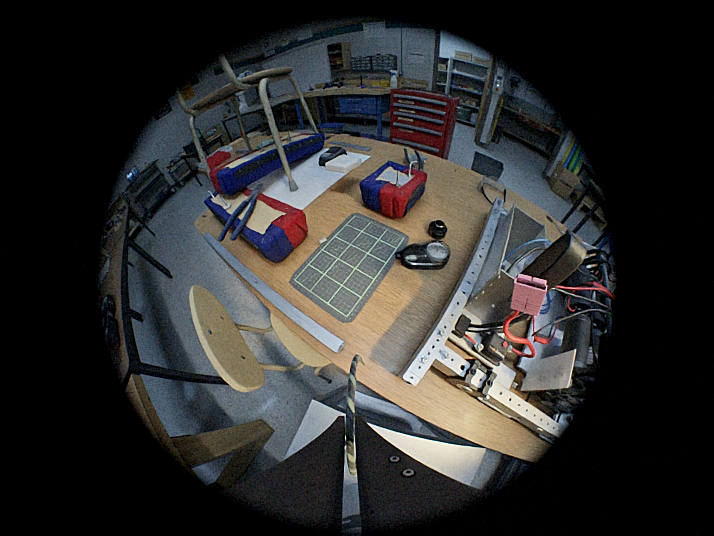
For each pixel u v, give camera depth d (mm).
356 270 422
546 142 2508
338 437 51
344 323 367
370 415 662
